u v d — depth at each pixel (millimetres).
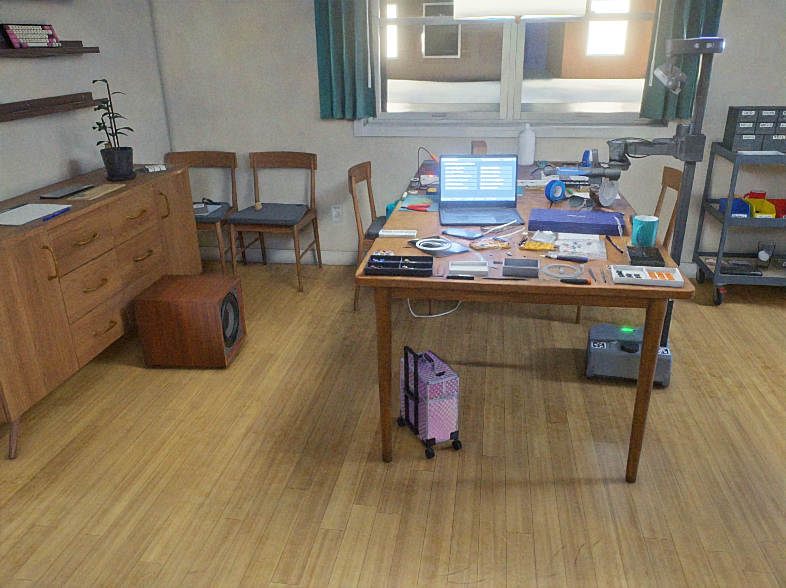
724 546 1884
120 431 2493
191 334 2879
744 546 1883
